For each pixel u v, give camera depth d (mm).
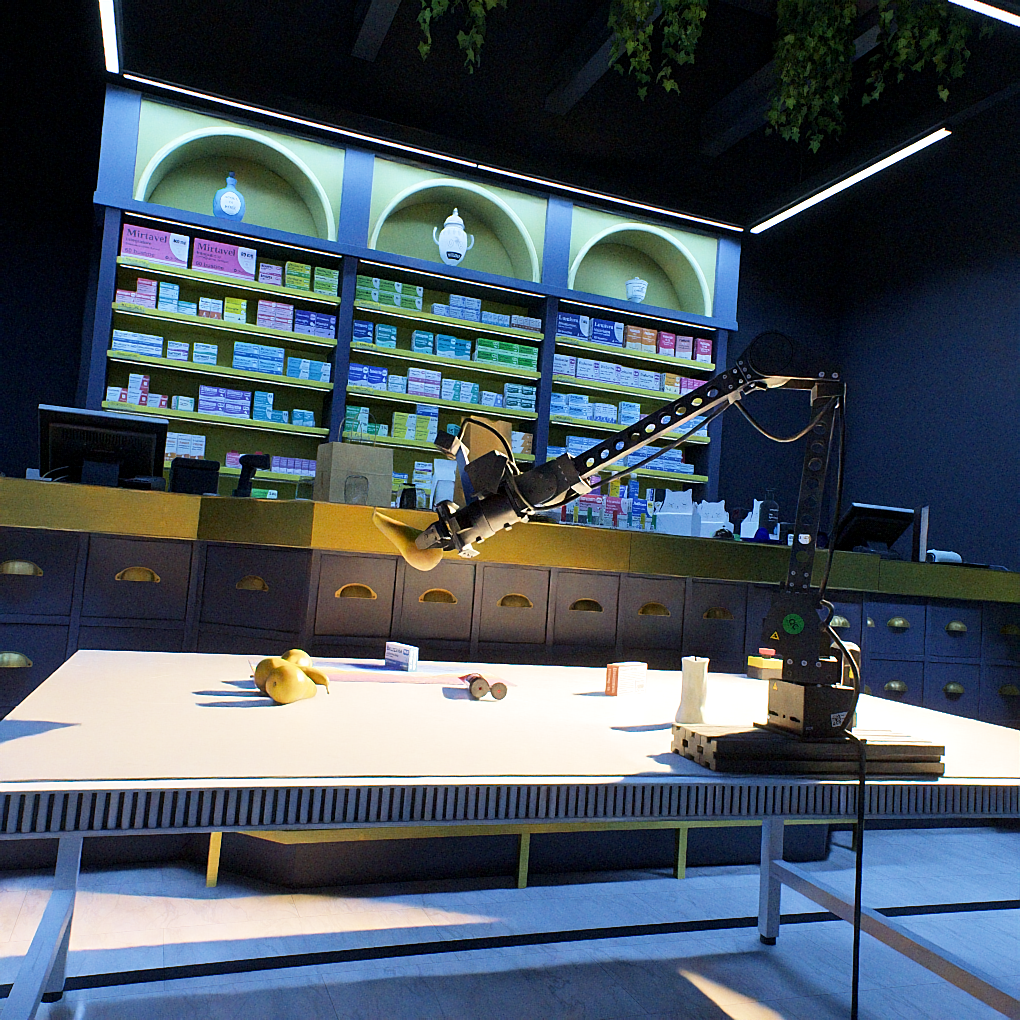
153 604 2644
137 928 2254
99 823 911
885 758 1285
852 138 6329
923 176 5690
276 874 2600
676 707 1752
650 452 5351
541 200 5127
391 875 2676
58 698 1373
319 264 4865
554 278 5105
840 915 2181
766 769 1213
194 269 4449
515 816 1057
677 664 2933
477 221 5278
